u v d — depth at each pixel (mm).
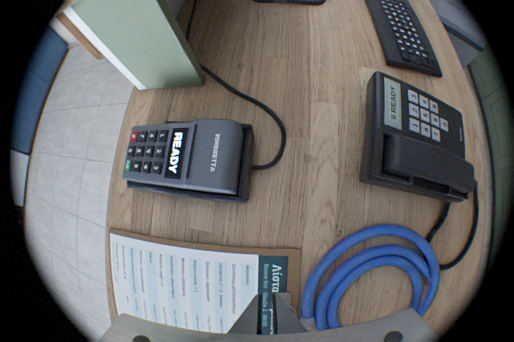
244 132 301
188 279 284
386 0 369
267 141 329
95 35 209
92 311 925
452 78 335
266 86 351
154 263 292
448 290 240
